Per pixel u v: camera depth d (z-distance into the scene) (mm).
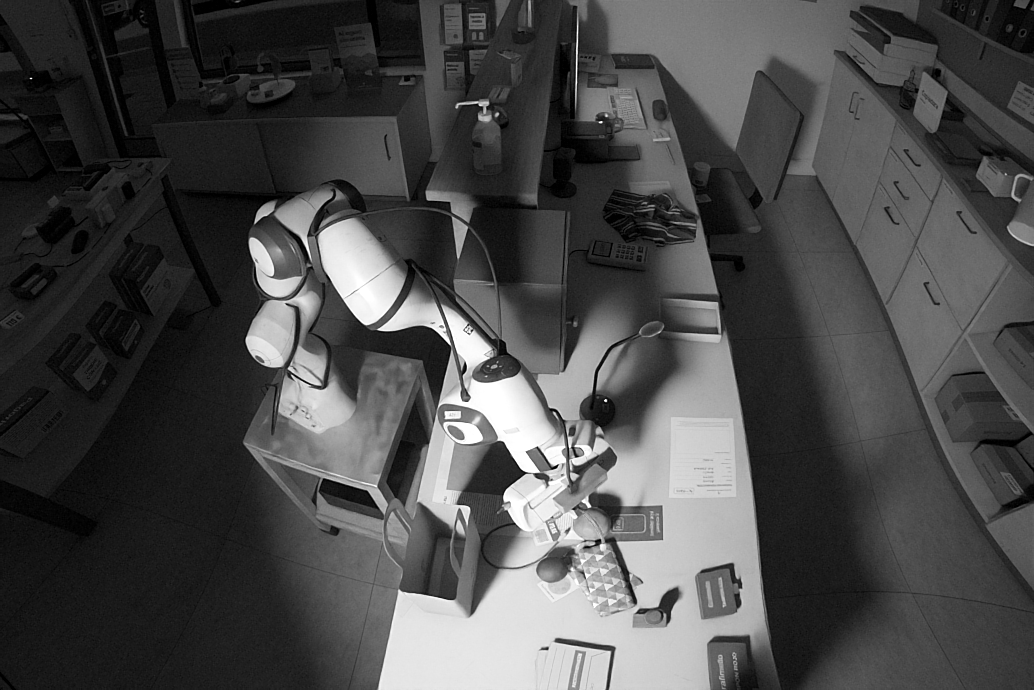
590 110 2387
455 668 668
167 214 3077
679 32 2884
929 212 1842
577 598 789
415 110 3057
